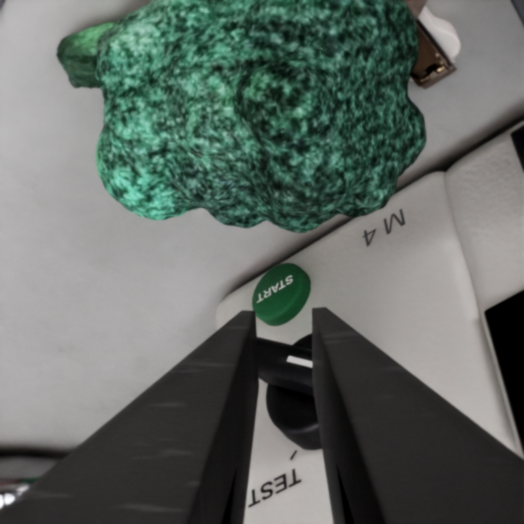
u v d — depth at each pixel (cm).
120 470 9.0
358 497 9.4
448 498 8.4
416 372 31.0
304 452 32.1
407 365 31.3
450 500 8.4
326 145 26.6
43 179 35.0
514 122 34.8
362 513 9.3
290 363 30.5
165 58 28.1
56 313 39.5
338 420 10.4
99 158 29.6
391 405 9.8
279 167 26.8
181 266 38.3
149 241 37.3
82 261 37.7
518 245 31.0
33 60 31.7
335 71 26.4
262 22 26.9
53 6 30.5
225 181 28.7
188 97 27.4
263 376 31.9
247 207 30.5
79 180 35.1
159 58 28.4
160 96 28.0
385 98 28.2
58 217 36.2
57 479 8.8
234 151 27.3
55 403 43.3
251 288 37.5
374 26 27.5
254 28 26.9
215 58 27.1
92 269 38.0
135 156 28.8
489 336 30.1
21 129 33.5
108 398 43.3
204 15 28.1
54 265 37.8
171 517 8.3
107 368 42.0
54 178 35.0
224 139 27.1
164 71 28.0
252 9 27.0
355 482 9.6
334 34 26.6
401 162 29.6
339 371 10.5
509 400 28.3
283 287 35.7
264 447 33.3
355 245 35.3
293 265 36.0
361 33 27.2
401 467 8.8
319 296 35.2
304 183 26.7
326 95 26.1
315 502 30.9
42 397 42.9
